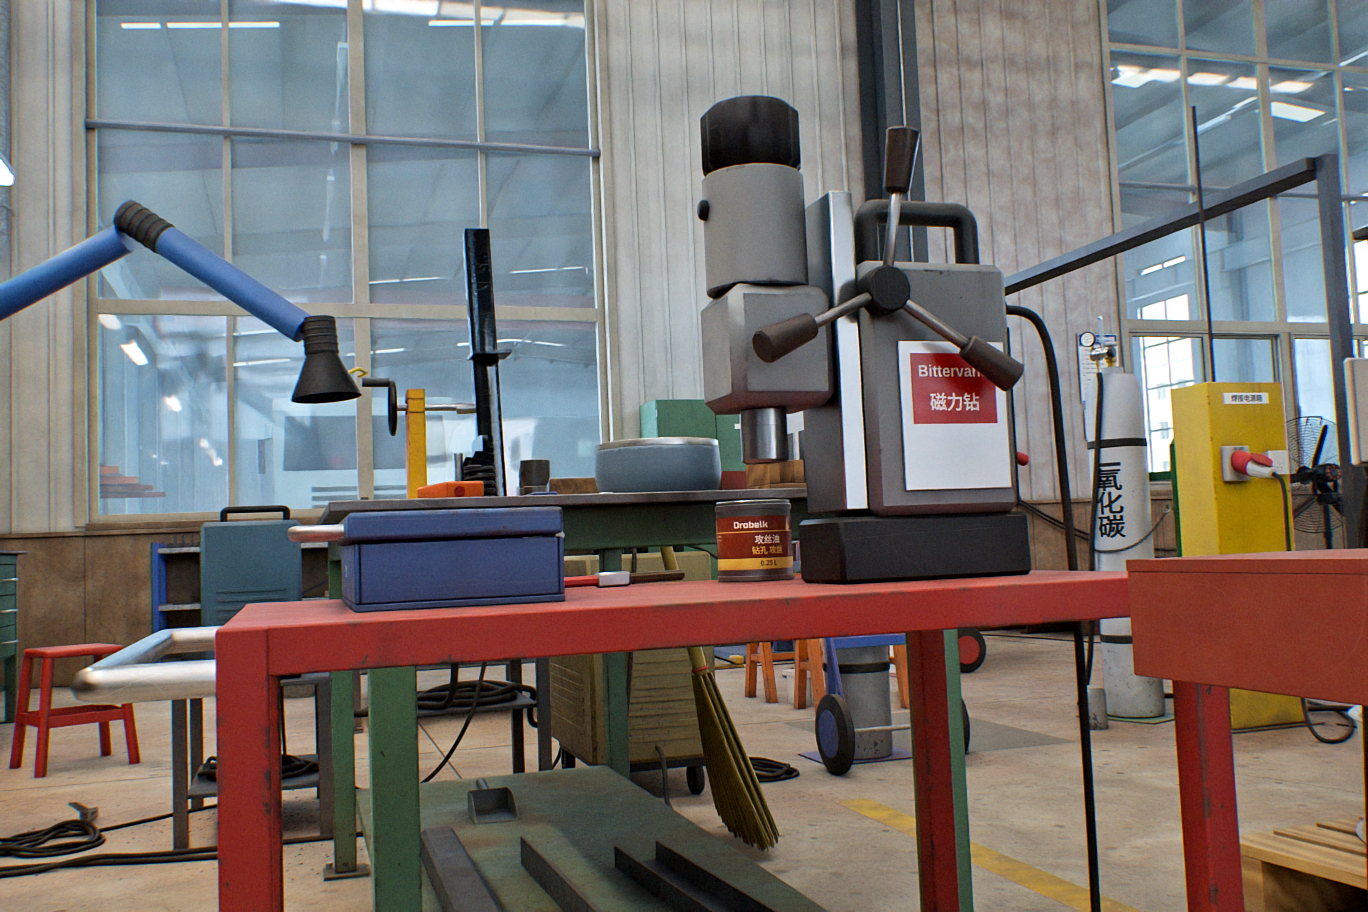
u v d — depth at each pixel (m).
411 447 2.858
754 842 2.977
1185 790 0.939
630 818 2.498
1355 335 11.618
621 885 2.003
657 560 3.595
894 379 1.025
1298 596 0.533
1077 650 1.116
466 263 2.955
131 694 0.710
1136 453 4.785
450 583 0.882
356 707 5.245
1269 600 0.549
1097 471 4.821
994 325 1.059
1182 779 0.942
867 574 1.009
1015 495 1.055
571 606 0.816
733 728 2.946
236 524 3.342
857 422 1.023
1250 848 2.278
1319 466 7.806
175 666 0.721
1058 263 5.991
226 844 0.713
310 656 0.737
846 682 4.093
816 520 1.057
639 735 3.536
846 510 1.015
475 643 0.767
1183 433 4.561
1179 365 11.004
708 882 1.929
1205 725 0.924
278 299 6.221
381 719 1.330
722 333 1.015
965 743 3.901
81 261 6.261
